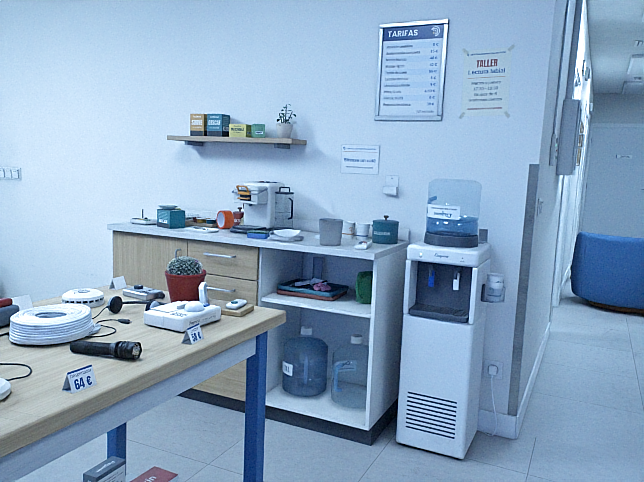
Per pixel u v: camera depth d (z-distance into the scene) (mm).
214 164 3339
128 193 3642
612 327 4855
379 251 2477
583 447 2715
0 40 3975
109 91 3617
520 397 2871
